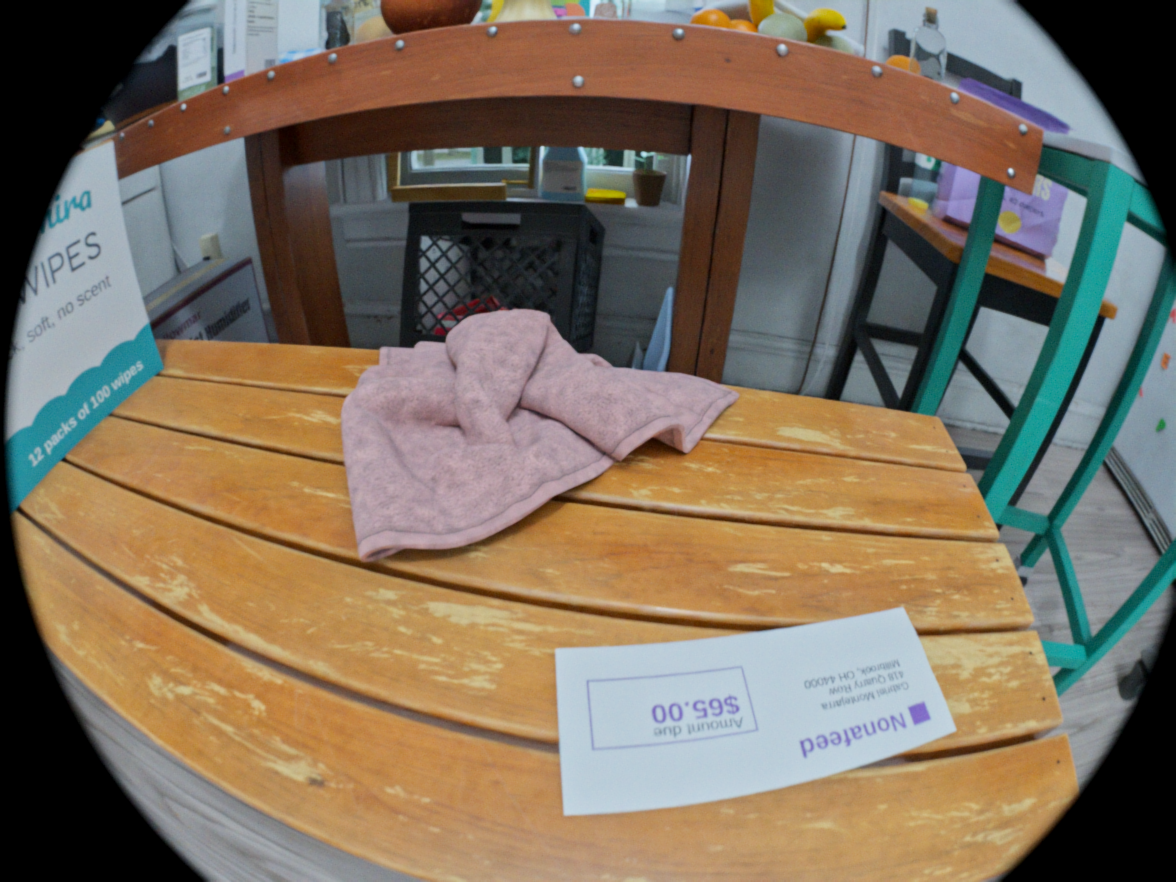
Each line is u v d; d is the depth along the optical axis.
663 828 0.188
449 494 0.331
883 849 0.166
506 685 0.246
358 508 0.297
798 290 1.205
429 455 0.366
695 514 0.357
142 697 0.191
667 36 0.339
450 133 0.702
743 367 1.334
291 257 0.806
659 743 0.222
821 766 0.207
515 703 0.239
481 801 0.194
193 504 0.321
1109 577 0.823
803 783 0.202
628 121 0.666
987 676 0.237
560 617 0.283
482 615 0.280
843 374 1.209
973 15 0.675
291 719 0.211
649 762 0.214
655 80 0.365
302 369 0.481
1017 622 0.267
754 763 0.212
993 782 0.180
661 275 1.241
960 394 1.261
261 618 0.257
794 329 1.268
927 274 0.732
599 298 1.301
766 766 0.210
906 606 0.286
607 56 0.357
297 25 0.507
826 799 0.194
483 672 0.251
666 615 0.290
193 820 0.423
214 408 0.422
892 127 0.349
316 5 0.505
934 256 0.703
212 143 0.418
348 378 0.469
